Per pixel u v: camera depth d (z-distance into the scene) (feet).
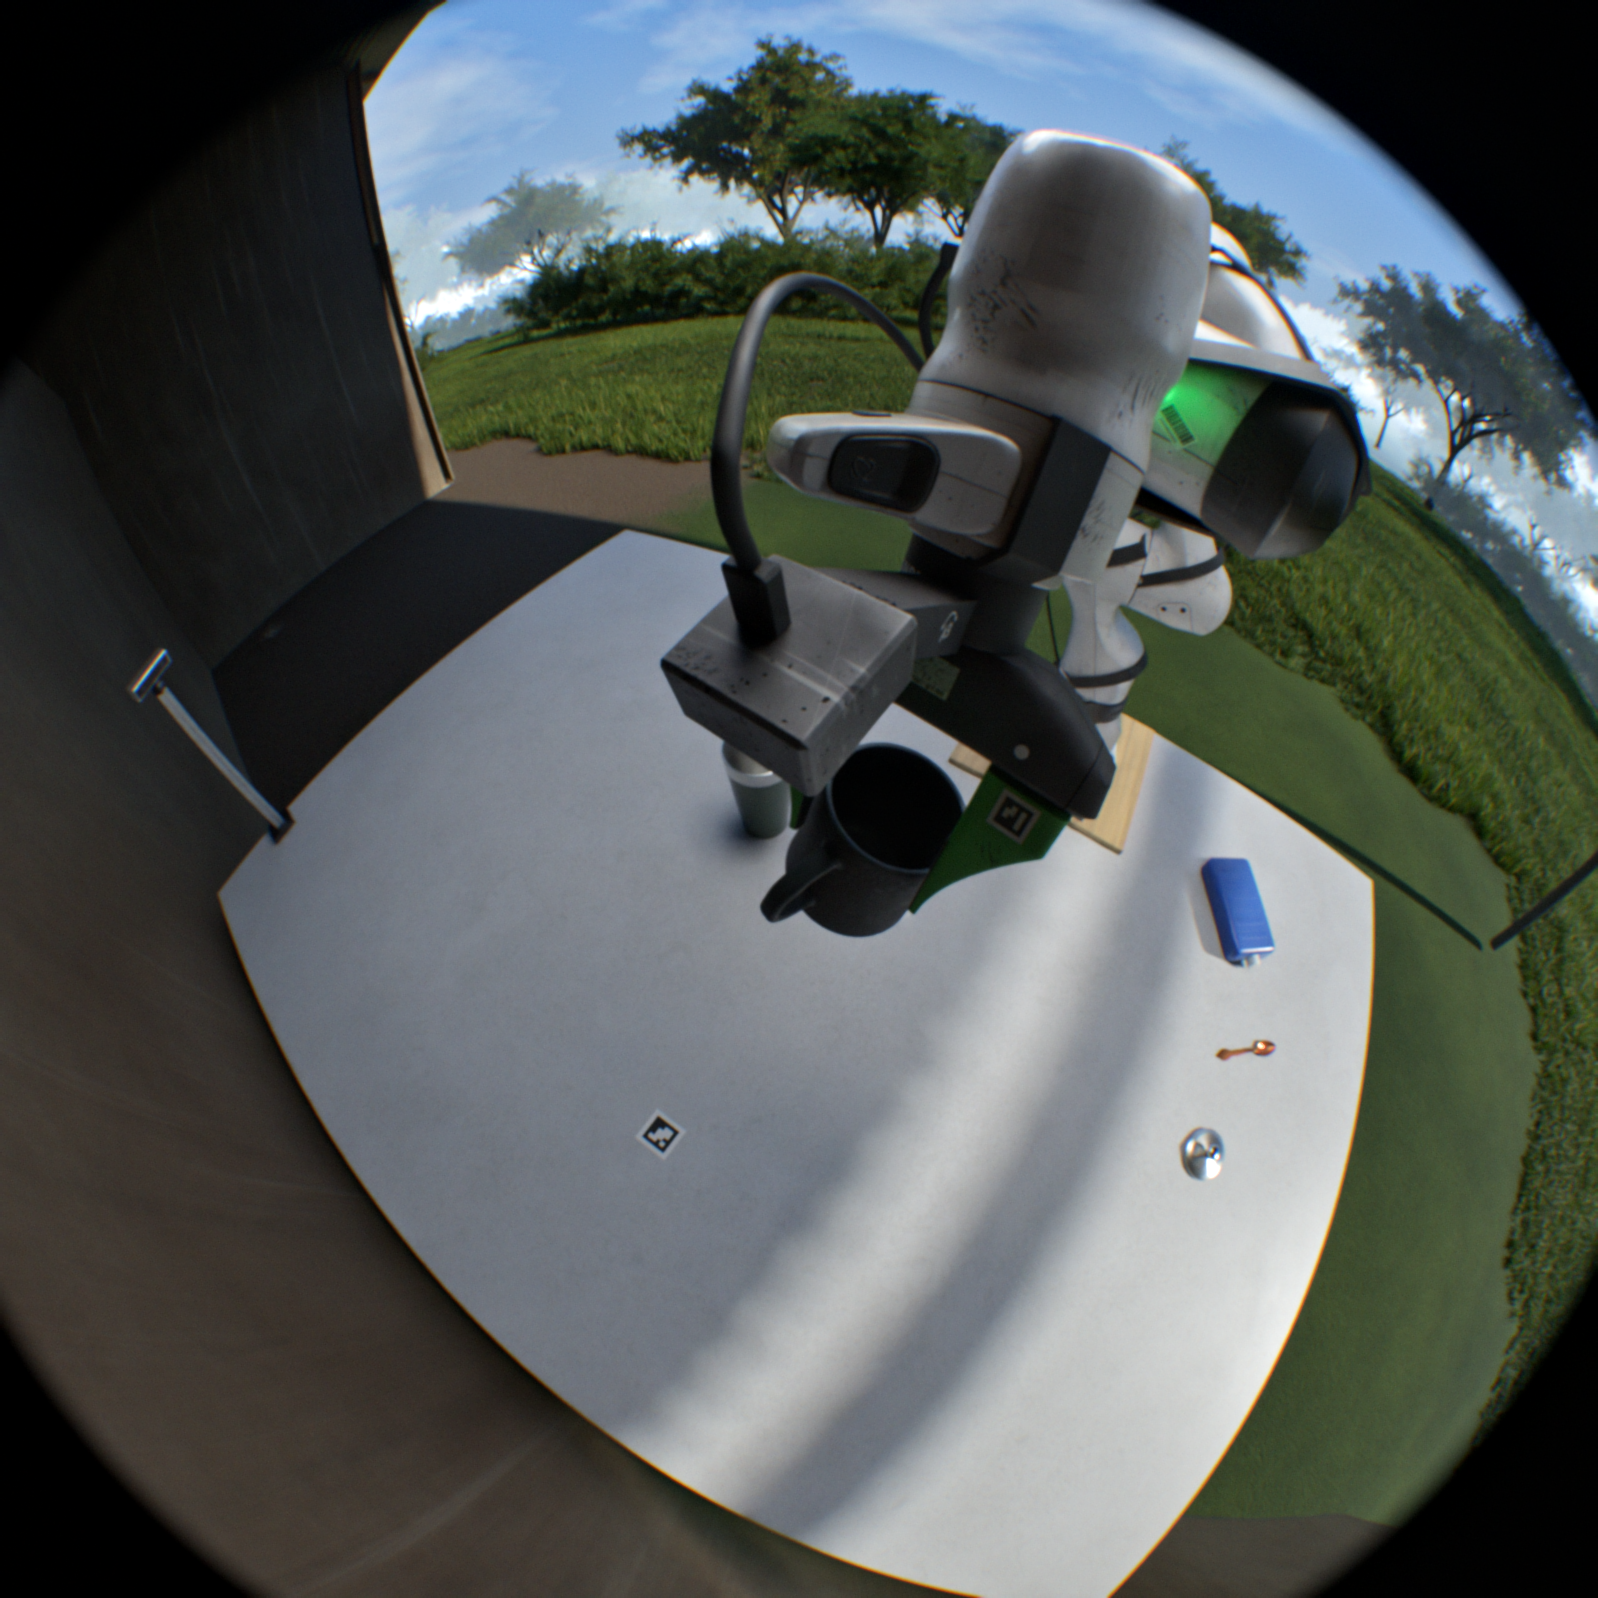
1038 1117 1.840
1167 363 0.334
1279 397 0.353
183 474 5.382
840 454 0.438
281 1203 1.252
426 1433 0.799
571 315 35.832
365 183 3.717
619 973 2.218
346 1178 1.808
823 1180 1.776
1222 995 2.011
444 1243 1.591
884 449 0.438
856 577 0.456
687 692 0.403
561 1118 1.900
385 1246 1.607
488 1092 1.943
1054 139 0.189
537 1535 0.626
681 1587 0.621
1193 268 0.243
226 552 7.507
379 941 2.299
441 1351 1.251
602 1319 1.485
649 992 2.173
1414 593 9.662
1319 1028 1.844
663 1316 1.504
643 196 98.320
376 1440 0.633
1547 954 3.300
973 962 2.191
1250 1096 1.748
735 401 0.257
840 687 0.362
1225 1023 1.941
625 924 2.334
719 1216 1.713
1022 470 0.436
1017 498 0.456
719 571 3.760
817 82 18.785
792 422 0.467
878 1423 1.250
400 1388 0.914
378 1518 0.368
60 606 1.553
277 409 6.546
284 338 5.418
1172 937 2.184
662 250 27.089
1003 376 0.390
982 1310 1.467
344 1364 0.827
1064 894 2.332
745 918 2.335
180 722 1.795
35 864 0.808
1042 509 0.445
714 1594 0.625
